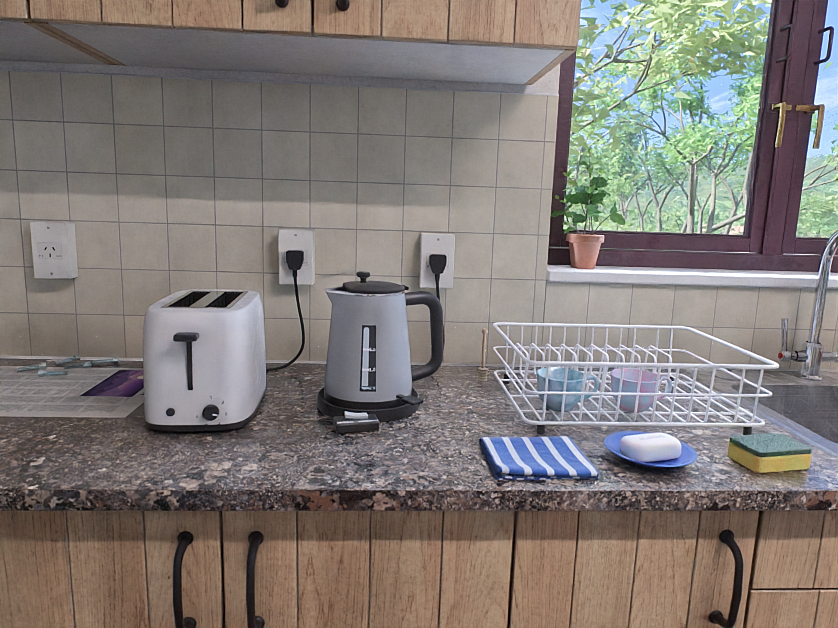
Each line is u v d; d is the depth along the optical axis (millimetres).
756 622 903
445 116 1301
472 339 1391
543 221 1354
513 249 1361
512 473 824
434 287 1325
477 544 851
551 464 857
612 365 965
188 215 1303
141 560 824
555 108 1312
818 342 1366
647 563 873
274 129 1284
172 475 805
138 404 1070
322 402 1051
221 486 779
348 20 953
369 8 952
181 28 951
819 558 890
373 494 785
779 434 940
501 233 1353
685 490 813
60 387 1147
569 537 858
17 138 1255
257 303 1070
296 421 1015
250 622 803
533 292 1381
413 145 1307
